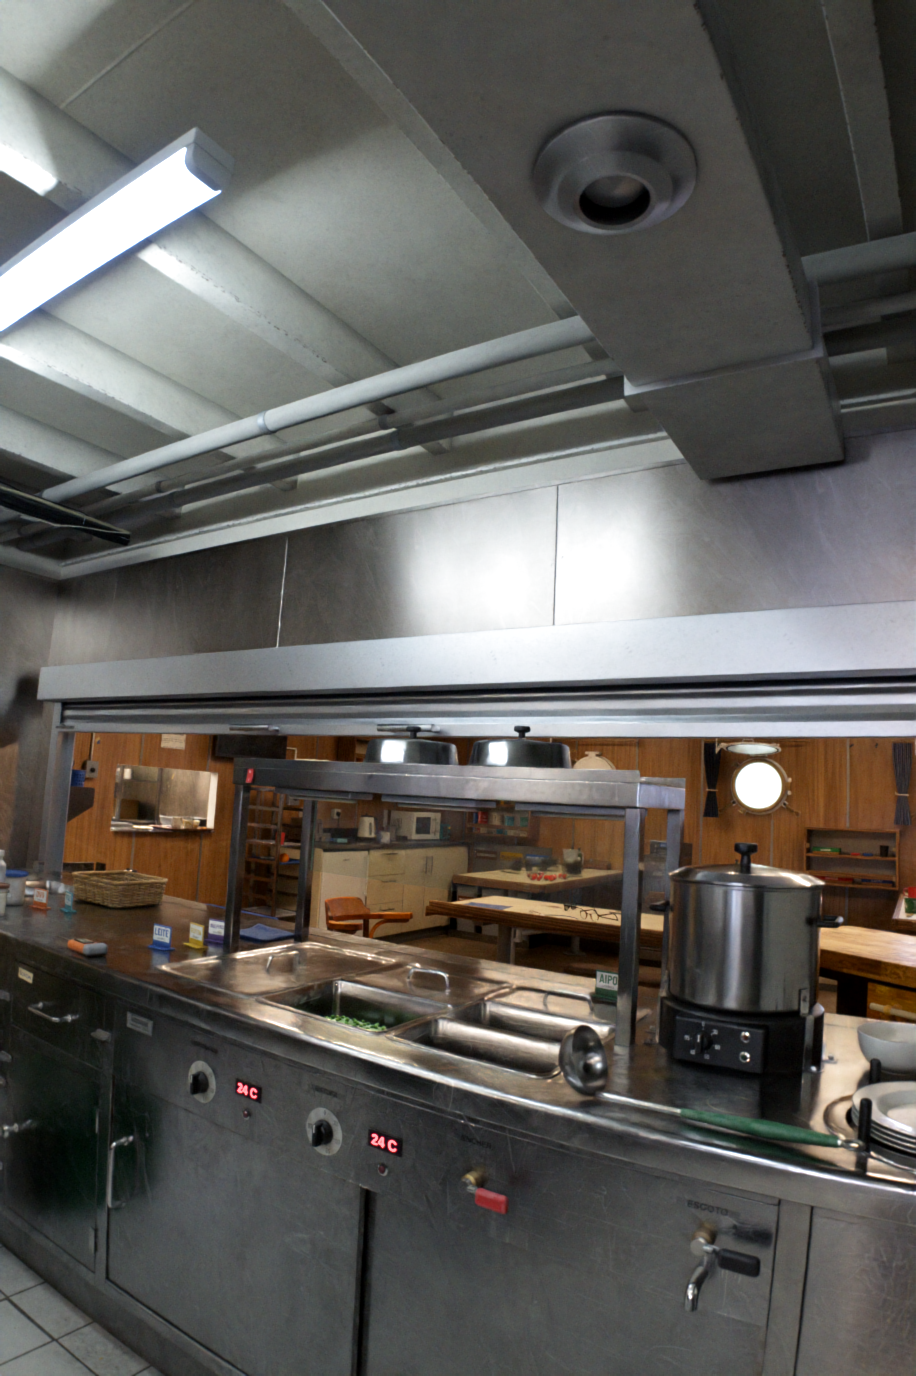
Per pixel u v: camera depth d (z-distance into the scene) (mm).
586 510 1952
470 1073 1157
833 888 5912
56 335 1829
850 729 1529
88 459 2564
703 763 6652
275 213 1462
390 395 1783
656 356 1271
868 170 1071
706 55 701
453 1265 1130
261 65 1114
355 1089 1247
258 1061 1372
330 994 1673
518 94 774
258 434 2018
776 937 1235
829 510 1623
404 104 1040
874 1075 1058
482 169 889
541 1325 1036
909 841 5658
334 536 2425
